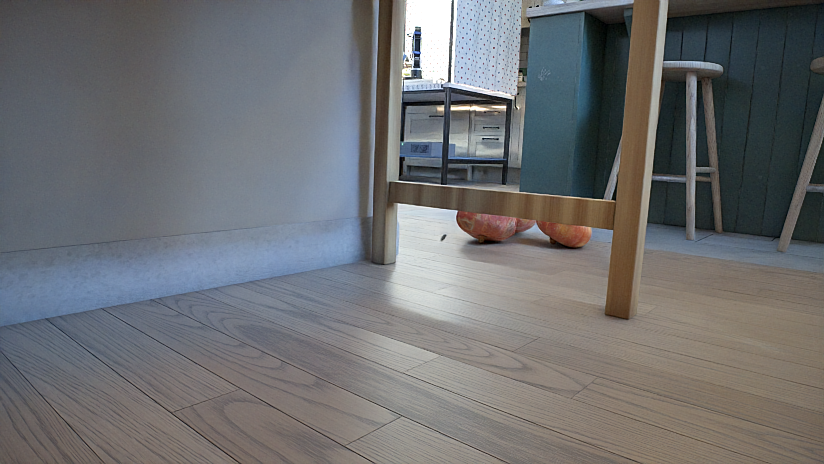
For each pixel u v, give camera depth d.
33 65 0.759
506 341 0.796
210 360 0.682
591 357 0.743
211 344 0.737
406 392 0.615
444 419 0.556
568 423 0.556
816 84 1.910
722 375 0.692
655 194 2.324
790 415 0.584
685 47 2.185
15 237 0.771
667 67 1.904
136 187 0.897
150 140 0.904
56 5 0.770
